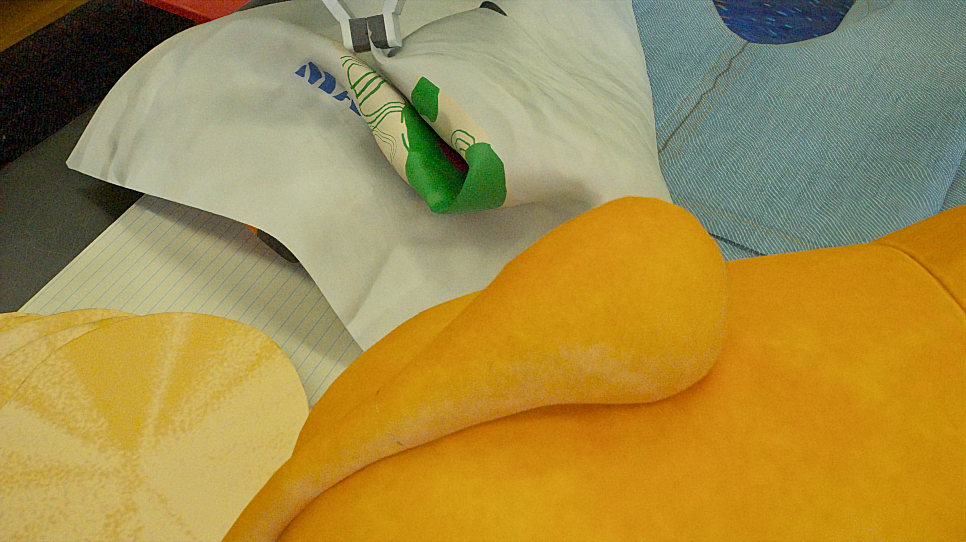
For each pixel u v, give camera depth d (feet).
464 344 0.730
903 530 0.723
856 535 0.722
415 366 0.751
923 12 2.193
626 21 1.931
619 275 0.699
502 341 0.716
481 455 0.757
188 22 7.104
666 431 0.761
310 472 0.798
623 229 0.720
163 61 1.780
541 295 0.707
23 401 1.413
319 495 0.823
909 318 0.844
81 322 1.532
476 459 0.756
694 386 0.791
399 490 0.766
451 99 1.550
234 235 1.737
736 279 0.915
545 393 0.724
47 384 1.434
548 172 1.501
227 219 1.769
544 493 0.732
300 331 1.566
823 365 0.801
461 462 0.757
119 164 1.722
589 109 1.608
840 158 1.831
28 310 1.609
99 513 1.268
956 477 0.738
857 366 0.799
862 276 0.900
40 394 1.421
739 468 0.742
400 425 0.751
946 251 0.917
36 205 1.813
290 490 0.815
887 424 0.761
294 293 1.629
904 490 0.733
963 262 0.893
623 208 0.737
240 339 1.478
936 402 0.774
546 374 0.711
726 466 0.743
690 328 0.706
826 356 0.808
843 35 2.156
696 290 0.708
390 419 0.753
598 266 0.704
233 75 1.767
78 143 1.833
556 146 1.507
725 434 0.757
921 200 1.692
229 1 2.798
